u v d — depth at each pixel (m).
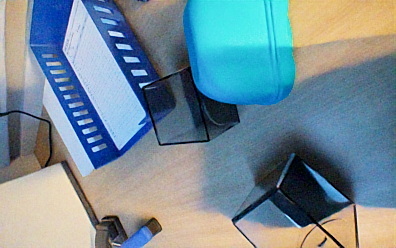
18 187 0.604
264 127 0.233
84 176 0.661
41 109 0.731
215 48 0.152
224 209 0.311
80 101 0.461
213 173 0.303
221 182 0.298
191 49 0.164
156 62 0.307
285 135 0.221
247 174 0.266
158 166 0.384
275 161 0.237
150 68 0.303
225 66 0.156
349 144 0.187
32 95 0.635
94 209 0.700
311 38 0.181
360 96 0.171
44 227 0.602
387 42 0.152
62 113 0.556
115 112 0.407
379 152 0.174
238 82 0.160
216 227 0.335
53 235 0.607
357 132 0.180
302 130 0.208
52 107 0.593
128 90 0.358
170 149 0.348
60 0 0.390
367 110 0.171
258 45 0.162
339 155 0.194
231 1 0.151
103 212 0.652
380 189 0.182
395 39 0.148
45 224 0.606
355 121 0.179
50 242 0.595
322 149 0.202
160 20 0.279
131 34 0.310
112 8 0.308
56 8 0.401
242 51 0.158
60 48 0.484
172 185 0.375
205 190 0.324
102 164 0.404
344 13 0.162
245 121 0.245
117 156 0.433
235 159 0.271
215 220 0.331
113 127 0.430
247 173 0.266
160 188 0.403
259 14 0.159
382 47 0.154
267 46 0.164
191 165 0.327
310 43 0.182
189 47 0.168
